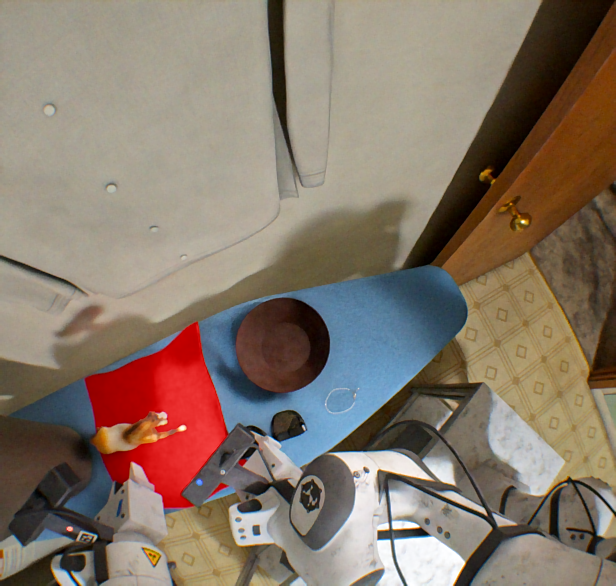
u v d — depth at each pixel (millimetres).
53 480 197
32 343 466
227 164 294
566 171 529
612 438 1194
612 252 1578
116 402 563
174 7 134
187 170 275
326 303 625
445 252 834
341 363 588
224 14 154
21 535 169
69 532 199
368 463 305
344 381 577
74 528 202
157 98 192
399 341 598
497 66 372
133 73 165
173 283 564
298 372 576
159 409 561
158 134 223
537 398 1331
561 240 1604
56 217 240
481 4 255
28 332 430
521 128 591
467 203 916
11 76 114
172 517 1186
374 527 262
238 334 559
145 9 125
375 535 260
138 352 599
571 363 1376
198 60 181
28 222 217
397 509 292
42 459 384
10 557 516
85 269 314
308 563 254
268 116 261
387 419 1338
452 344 1436
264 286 795
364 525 256
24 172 169
